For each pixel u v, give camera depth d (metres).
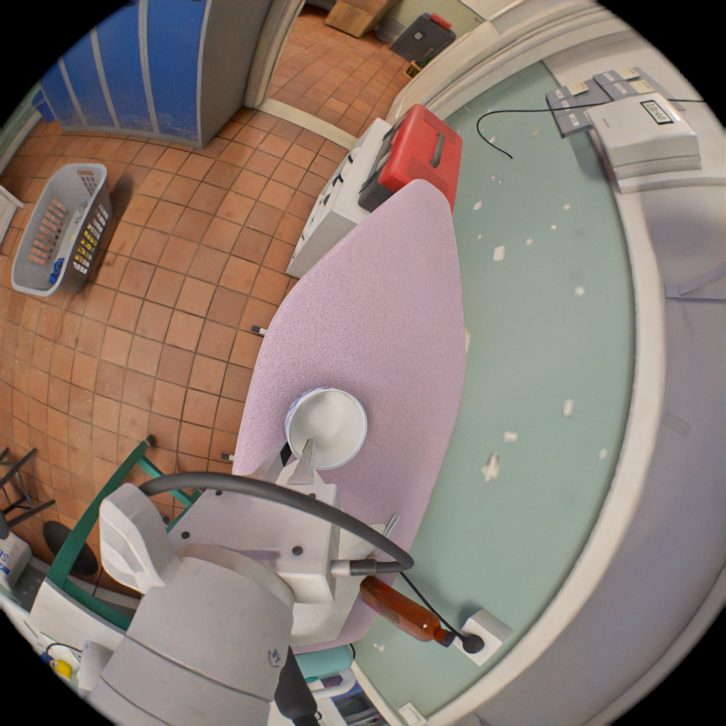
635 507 0.161
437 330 0.411
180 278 0.870
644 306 0.207
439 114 0.769
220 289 0.967
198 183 0.826
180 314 0.890
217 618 0.052
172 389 0.897
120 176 0.596
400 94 1.171
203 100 0.487
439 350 0.417
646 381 0.196
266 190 0.998
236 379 1.040
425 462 0.426
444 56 0.713
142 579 0.056
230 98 0.648
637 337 0.216
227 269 0.971
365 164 0.589
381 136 0.603
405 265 0.369
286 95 0.916
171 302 0.863
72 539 0.192
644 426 0.187
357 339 0.339
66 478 0.571
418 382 0.399
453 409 0.449
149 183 0.696
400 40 1.036
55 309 0.537
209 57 0.289
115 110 0.326
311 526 0.129
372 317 0.348
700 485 0.082
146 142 0.612
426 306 0.395
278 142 0.973
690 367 0.133
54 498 0.500
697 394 0.118
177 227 0.822
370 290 0.342
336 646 0.381
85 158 0.423
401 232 0.360
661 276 0.176
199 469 0.967
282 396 0.296
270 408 0.290
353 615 0.389
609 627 0.092
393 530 0.408
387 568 0.107
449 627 0.263
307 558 0.104
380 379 0.363
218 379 1.000
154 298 0.820
